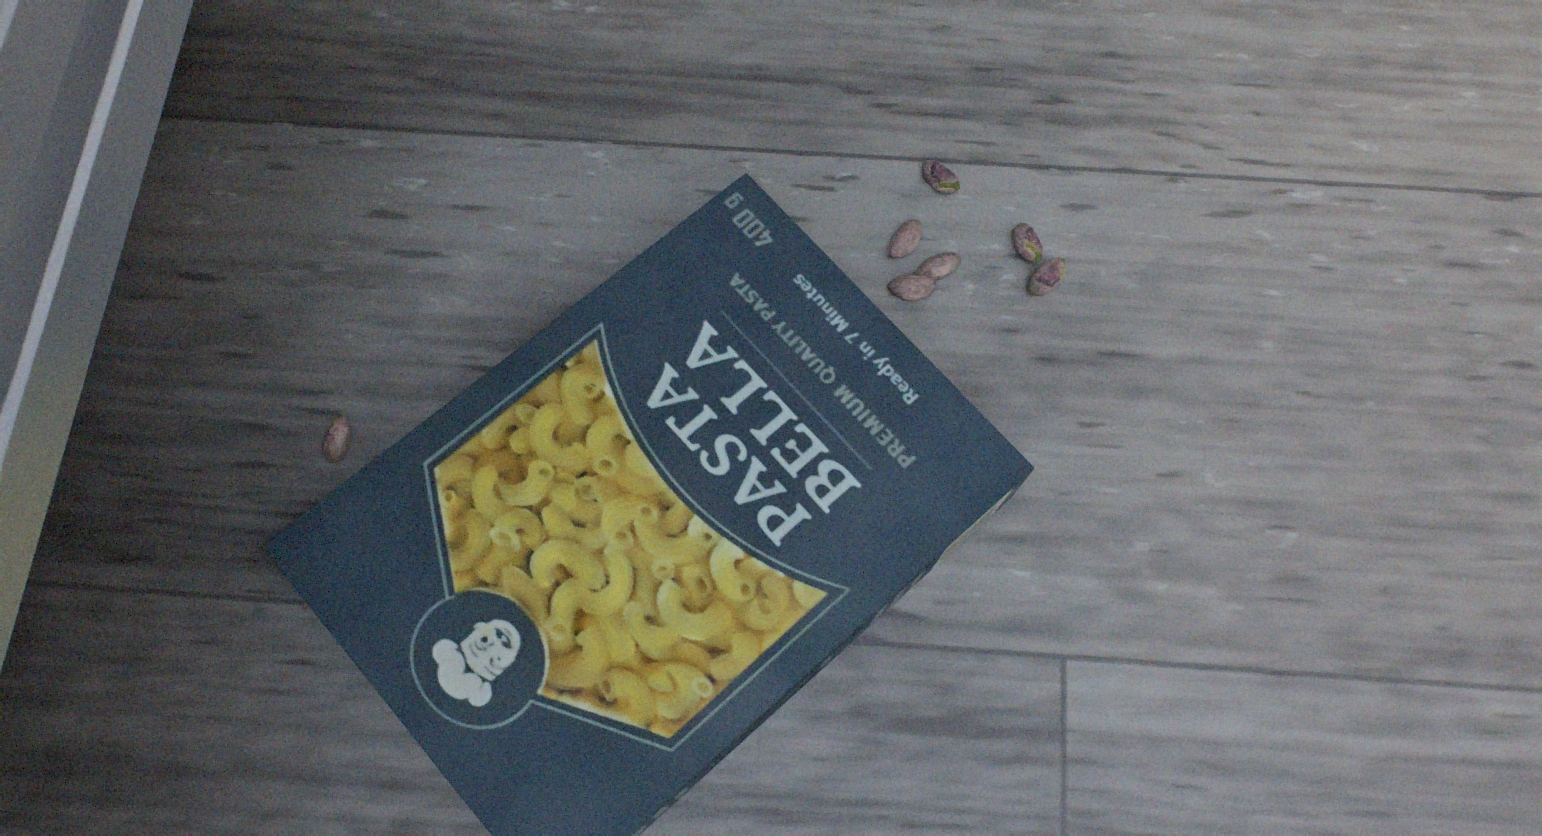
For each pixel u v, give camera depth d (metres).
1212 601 0.400
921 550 0.371
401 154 0.462
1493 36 0.476
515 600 0.362
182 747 0.388
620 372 0.384
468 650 0.357
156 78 0.255
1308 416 0.422
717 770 0.384
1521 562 0.404
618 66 0.475
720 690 0.357
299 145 0.464
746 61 0.475
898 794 0.381
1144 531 0.409
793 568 0.368
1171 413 0.423
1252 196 0.452
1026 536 0.409
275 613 0.402
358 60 0.477
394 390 0.429
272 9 0.486
